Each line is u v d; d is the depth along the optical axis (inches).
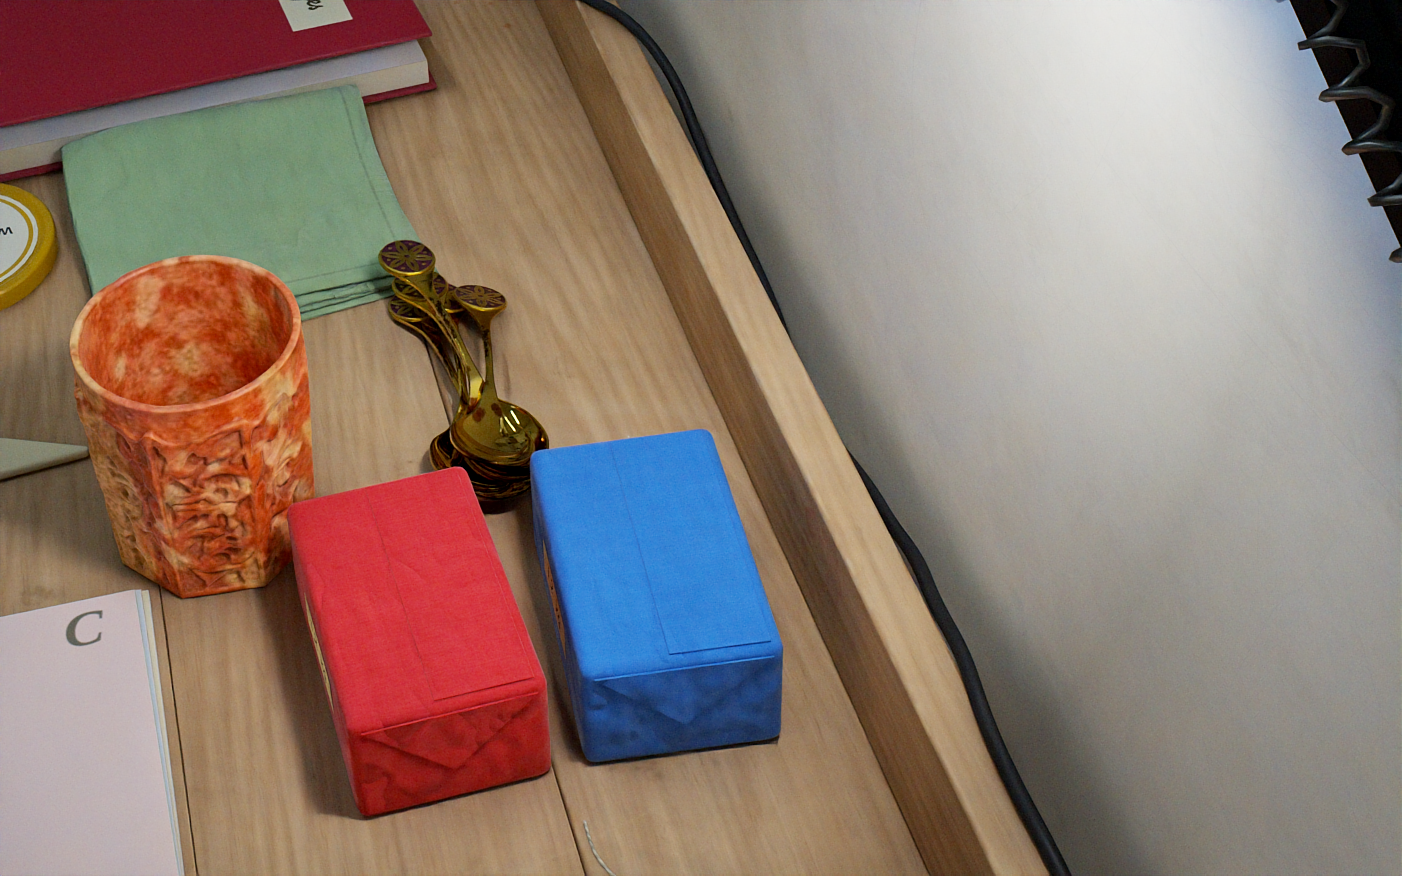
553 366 33.84
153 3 41.78
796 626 29.25
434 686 26.80
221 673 29.59
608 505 28.97
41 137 39.06
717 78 35.10
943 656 25.93
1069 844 25.21
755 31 32.47
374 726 26.52
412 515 29.15
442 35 41.60
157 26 40.92
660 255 34.83
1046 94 22.28
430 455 31.56
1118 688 23.02
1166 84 19.61
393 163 38.48
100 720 28.83
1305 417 18.13
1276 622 19.25
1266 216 18.22
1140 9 19.87
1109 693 23.28
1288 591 18.93
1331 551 18.08
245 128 38.72
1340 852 18.79
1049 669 24.91
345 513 29.33
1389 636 17.39
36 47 40.79
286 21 40.46
